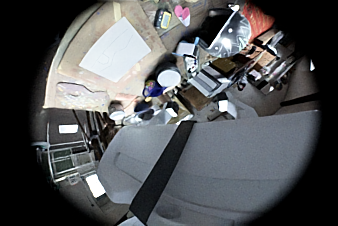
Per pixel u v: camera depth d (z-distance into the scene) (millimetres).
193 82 1464
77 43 124
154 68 419
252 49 1228
